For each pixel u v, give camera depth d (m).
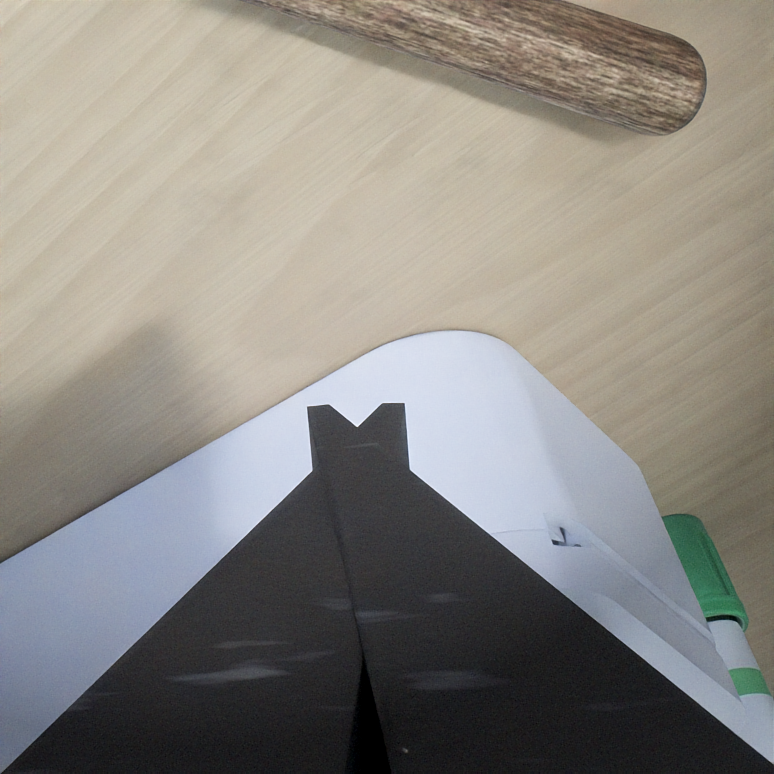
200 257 0.250
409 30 0.209
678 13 0.233
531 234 0.260
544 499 0.250
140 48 0.220
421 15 0.208
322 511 0.099
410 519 0.097
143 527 0.278
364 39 0.211
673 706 0.076
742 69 0.243
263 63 0.225
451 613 0.086
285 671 0.083
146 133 0.230
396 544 0.094
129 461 0.281
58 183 0.234
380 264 0.258
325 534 0.096
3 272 0.244
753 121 0.251
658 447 0.308
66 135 0.228
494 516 0.246
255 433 0.275
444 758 0.074
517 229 0.258
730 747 0.073
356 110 0.235
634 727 0.075
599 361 0.286
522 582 0.089
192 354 0.265
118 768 0.076
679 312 0.280
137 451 0.279
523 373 0.273
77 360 0.261
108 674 0.084
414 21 0.208
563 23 0.217
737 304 0.282
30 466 0.277
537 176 0.251
